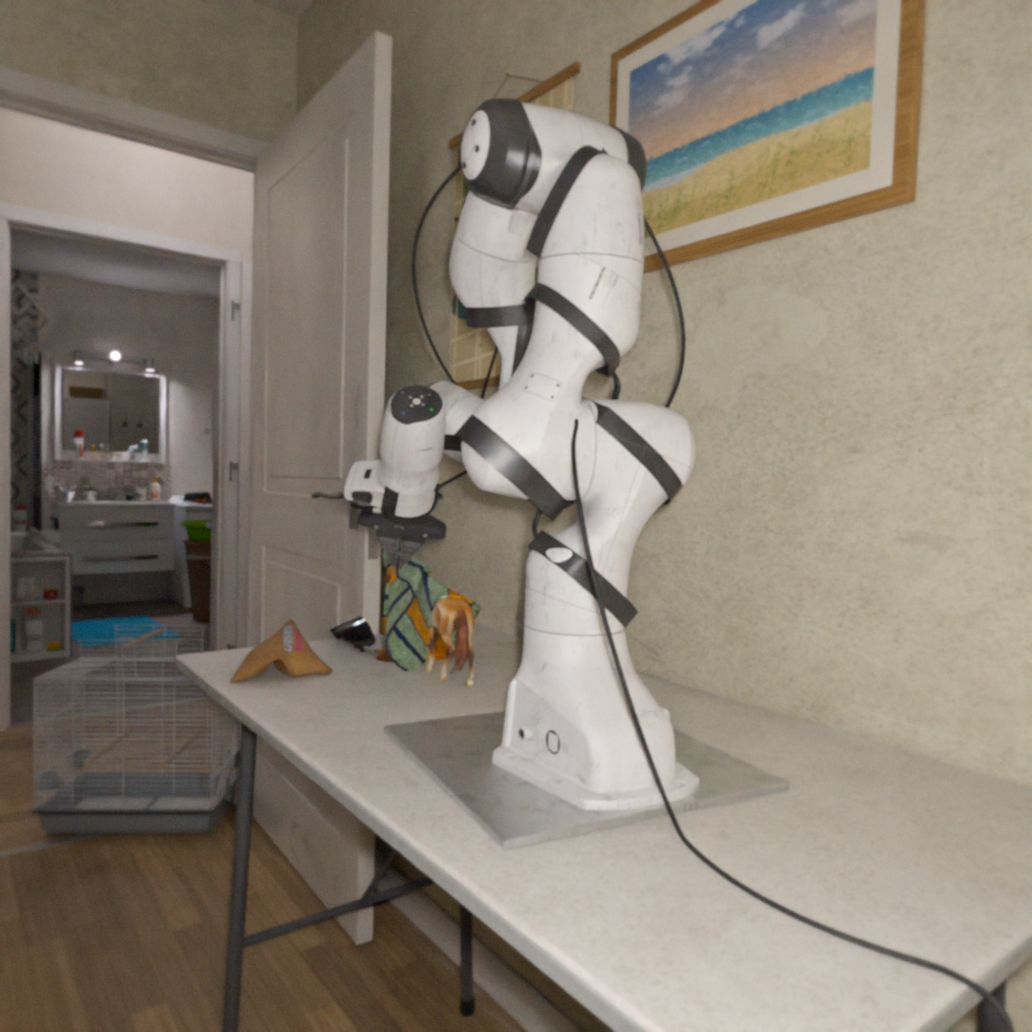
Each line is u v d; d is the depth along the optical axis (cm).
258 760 236.1
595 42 136.5
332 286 187.7
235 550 365.9
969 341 87.6
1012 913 56.8
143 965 168.3
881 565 95.8
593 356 77.7
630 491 80.0
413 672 121.7
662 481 81.2
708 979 48.2
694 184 116.3
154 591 641.0
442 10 177.0
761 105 106.9
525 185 80.0
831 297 101.0
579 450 78.4
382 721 96.9
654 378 125.7
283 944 177.2
